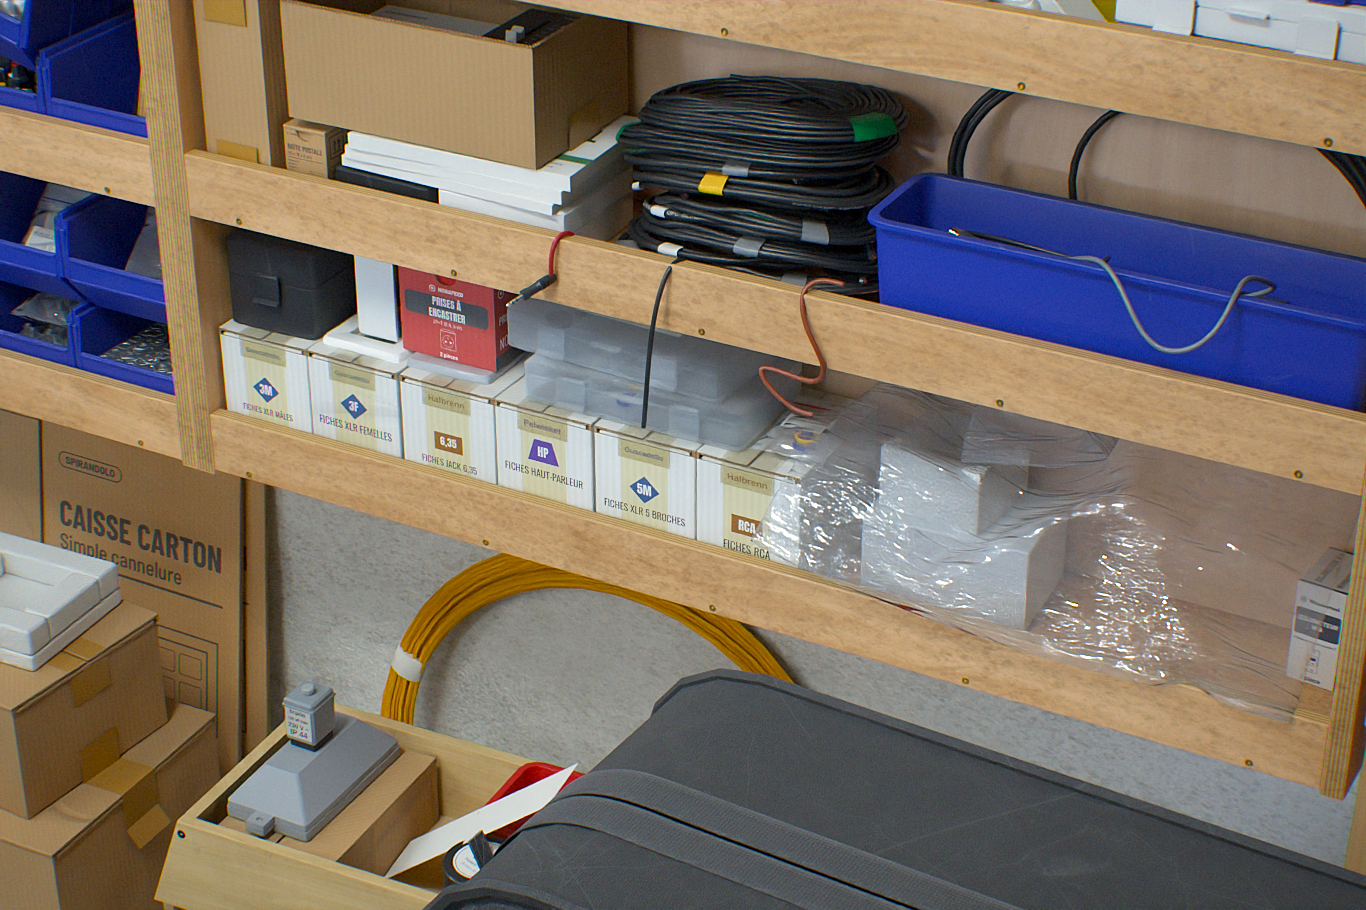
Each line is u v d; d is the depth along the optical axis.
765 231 1.972
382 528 2.519
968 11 1.762
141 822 2.448
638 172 2.038
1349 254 1.902
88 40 2.266
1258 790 2.154
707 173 1.983
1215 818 2.187
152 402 2.314
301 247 2.209
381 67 2.058
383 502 2.228
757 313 1.954
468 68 2.017
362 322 2.224
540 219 2.051
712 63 2.098
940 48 1.785
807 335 1.931
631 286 2.000
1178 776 2.187
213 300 2.253
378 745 2.275
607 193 2.099
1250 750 1.906
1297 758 1.889
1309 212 1.903
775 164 1.947
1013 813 0.967
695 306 1.979
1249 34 1.703
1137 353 1.843
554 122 2.035
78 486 2.651
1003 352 1.864
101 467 2.628
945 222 1.977
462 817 2.213
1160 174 1.948
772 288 1.938
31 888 2.370
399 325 2.241
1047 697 1.975
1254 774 2.149
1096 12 1.793
